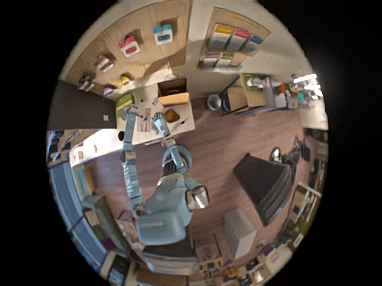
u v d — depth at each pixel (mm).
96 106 579
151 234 282
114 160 1800
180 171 847
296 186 2290
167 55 548
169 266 798
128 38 258
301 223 1163
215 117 1842
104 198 1856
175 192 538
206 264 1307
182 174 849
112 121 849
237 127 1881
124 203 1891
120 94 843
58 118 144
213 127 1855
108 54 296
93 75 352
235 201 2024
